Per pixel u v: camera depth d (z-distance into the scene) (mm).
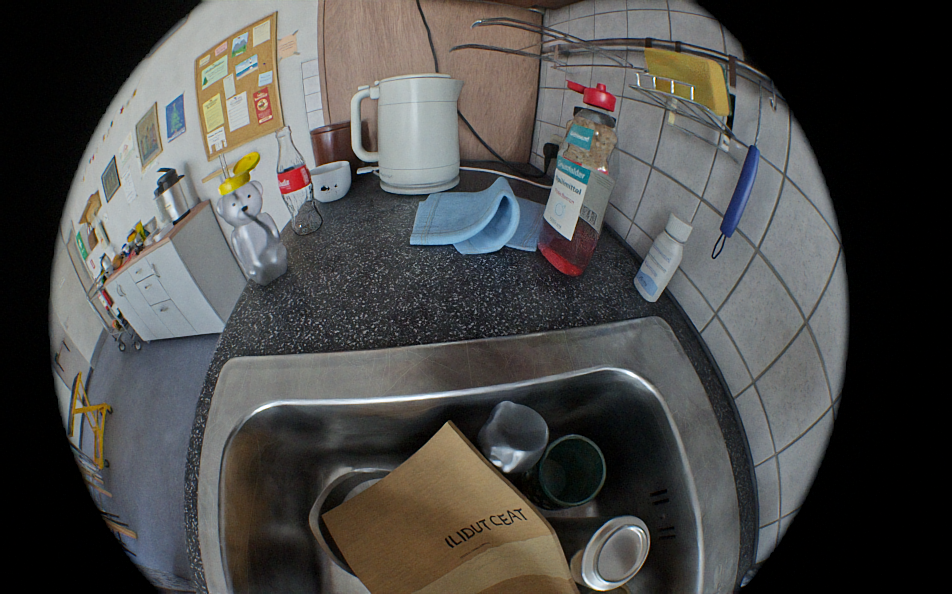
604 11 118
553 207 251
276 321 224
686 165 177
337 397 174
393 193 437
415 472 211
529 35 325
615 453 222
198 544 60
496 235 307
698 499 94
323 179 377
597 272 285
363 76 394
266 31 356
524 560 145
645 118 209
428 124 333
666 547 98
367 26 279
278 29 385
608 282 273
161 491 478
